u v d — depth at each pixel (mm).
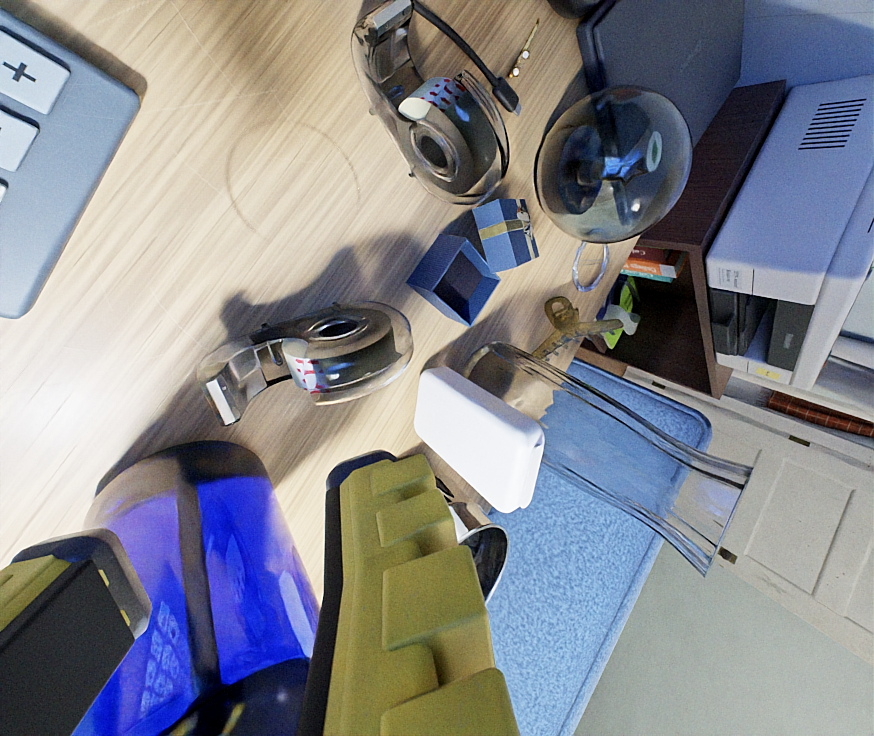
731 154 505
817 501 1765
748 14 488
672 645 1907
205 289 168
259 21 153
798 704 1596
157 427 171
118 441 162
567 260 370
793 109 504
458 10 212
